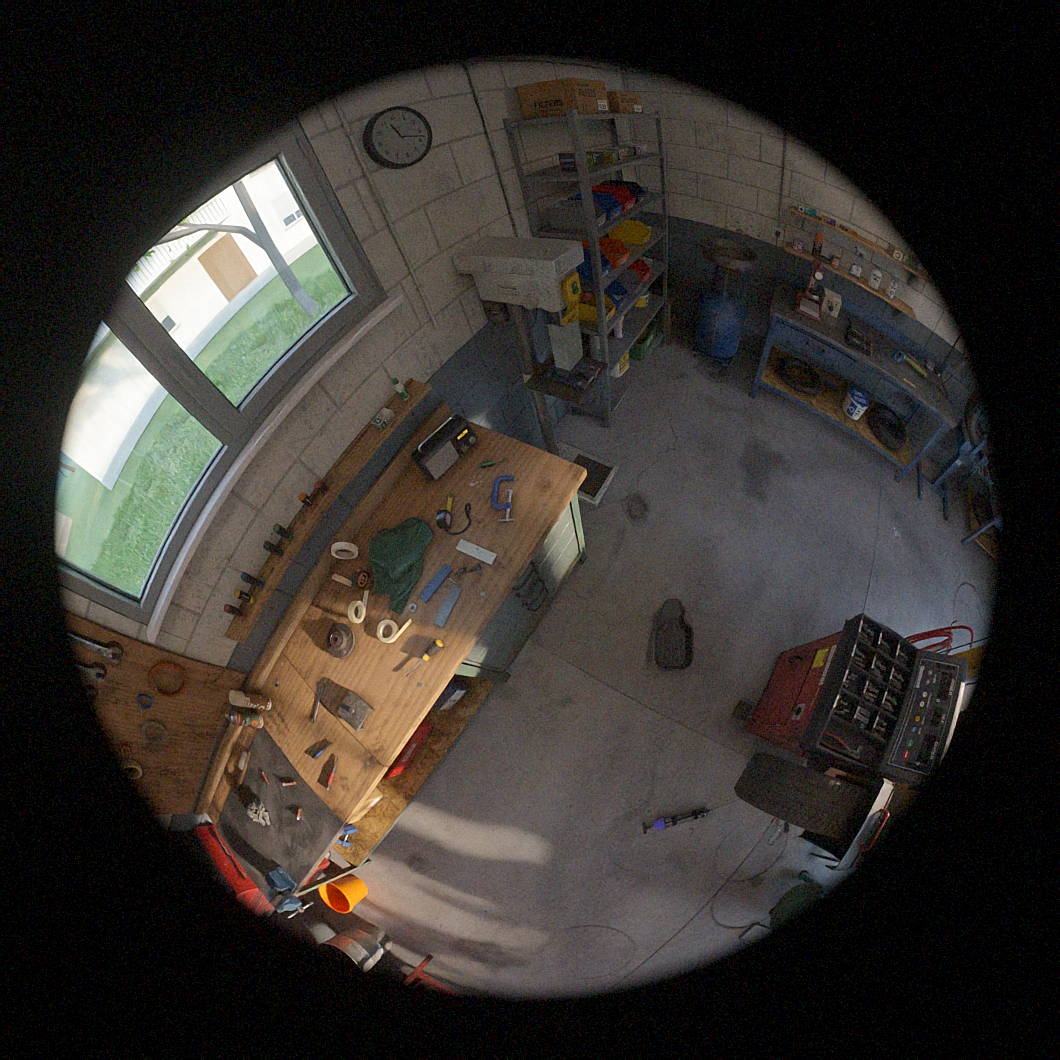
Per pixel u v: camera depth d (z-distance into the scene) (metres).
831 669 0.987
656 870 1.284
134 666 0.628
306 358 0.913
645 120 1.245
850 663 0.882
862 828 0.490
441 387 1.518
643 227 1.714
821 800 0.664
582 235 1.300
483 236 1.218
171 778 0.757
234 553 0.978
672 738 1.637
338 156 0.556
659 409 2.530
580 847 1.446
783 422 2.290
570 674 1.903
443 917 1.279
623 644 1.916
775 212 1.397
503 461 1.453
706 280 2.312
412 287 1.115
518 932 1.187
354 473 1.191
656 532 2.149
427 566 1.321
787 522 1.986
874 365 1.392
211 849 0.803
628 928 1.099
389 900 1.353
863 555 1.752
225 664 1.043
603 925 1.143
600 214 1.322
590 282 1.582
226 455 0.832
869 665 0.864
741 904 1.000
